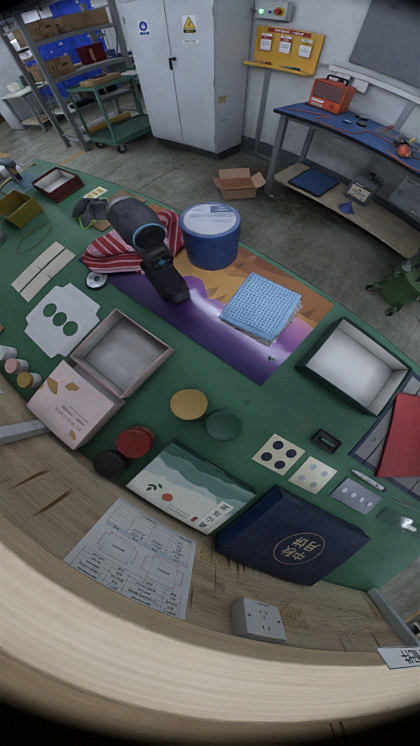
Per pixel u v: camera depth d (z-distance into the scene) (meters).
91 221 0.552
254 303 0.527
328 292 1.424
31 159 1.650
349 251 1.477
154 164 1.586
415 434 0.495
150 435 0.471
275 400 0.515
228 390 0.517
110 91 1.176
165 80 0.818
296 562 0.389
